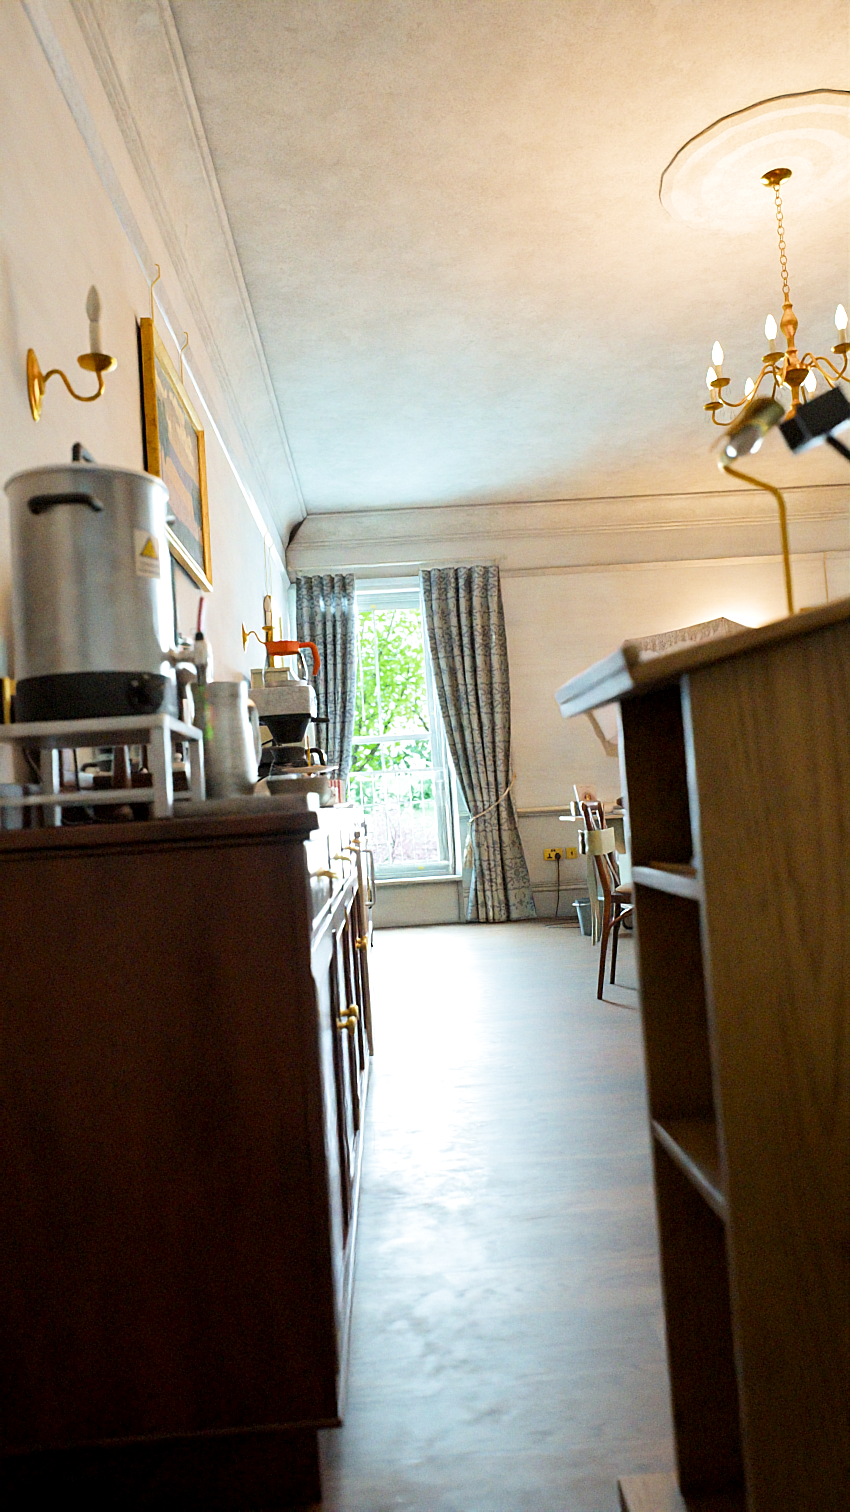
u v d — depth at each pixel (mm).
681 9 3041
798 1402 1004
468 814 7973
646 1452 1438
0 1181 1378
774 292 4834
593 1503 1341
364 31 3045
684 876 1136
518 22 3049
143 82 3085
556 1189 2424
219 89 3246
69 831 1393
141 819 1777
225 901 1409
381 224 4056
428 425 6233
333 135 3503
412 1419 1552
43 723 1465
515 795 8028
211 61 3124
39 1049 1389
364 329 4933
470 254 4321
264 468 6396
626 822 1345
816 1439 1003
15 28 2132
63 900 1402
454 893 8057
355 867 3487
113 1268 1376
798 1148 1018
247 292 4512
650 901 1328
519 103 3404
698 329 5171
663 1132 1262
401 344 5119
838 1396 1006
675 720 1343
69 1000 1395
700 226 4183
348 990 2402
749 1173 1015
